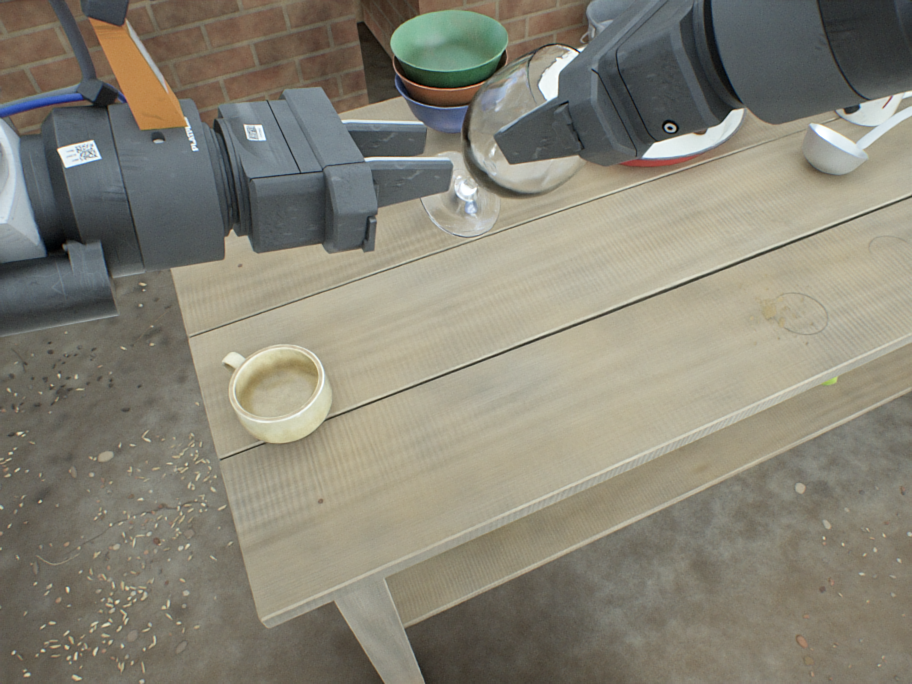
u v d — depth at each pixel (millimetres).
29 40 1675
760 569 1368
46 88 1772
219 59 1907
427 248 828
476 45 908
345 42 2024
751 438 1307
